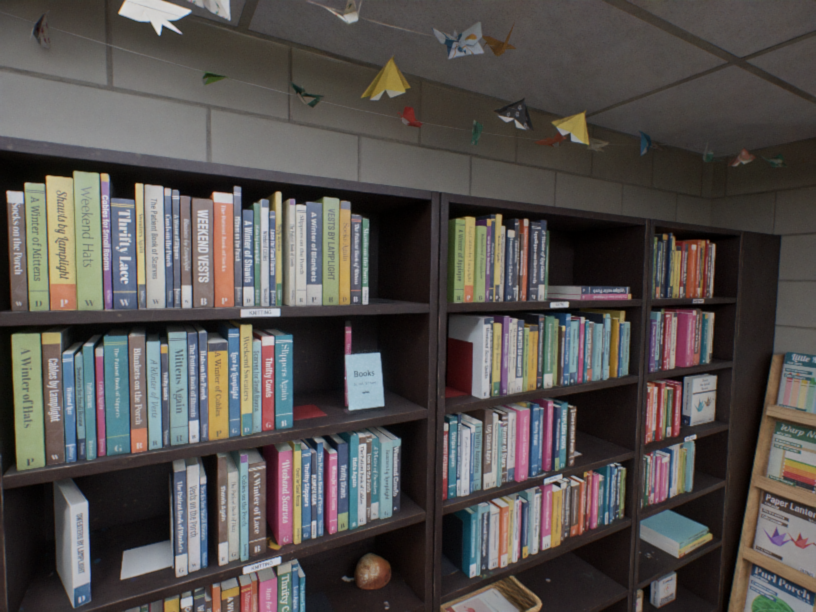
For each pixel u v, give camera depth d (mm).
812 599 1735
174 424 855
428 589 1146
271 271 922
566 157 1719
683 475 1758
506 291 1243
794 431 1874
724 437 1881
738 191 2134
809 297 1910
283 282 997
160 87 1046
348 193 1014
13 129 923
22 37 921
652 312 1609
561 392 1349
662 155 2019
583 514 1474
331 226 988
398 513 1120
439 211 1101
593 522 1501
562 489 1410
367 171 1316
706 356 1802
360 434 1067
